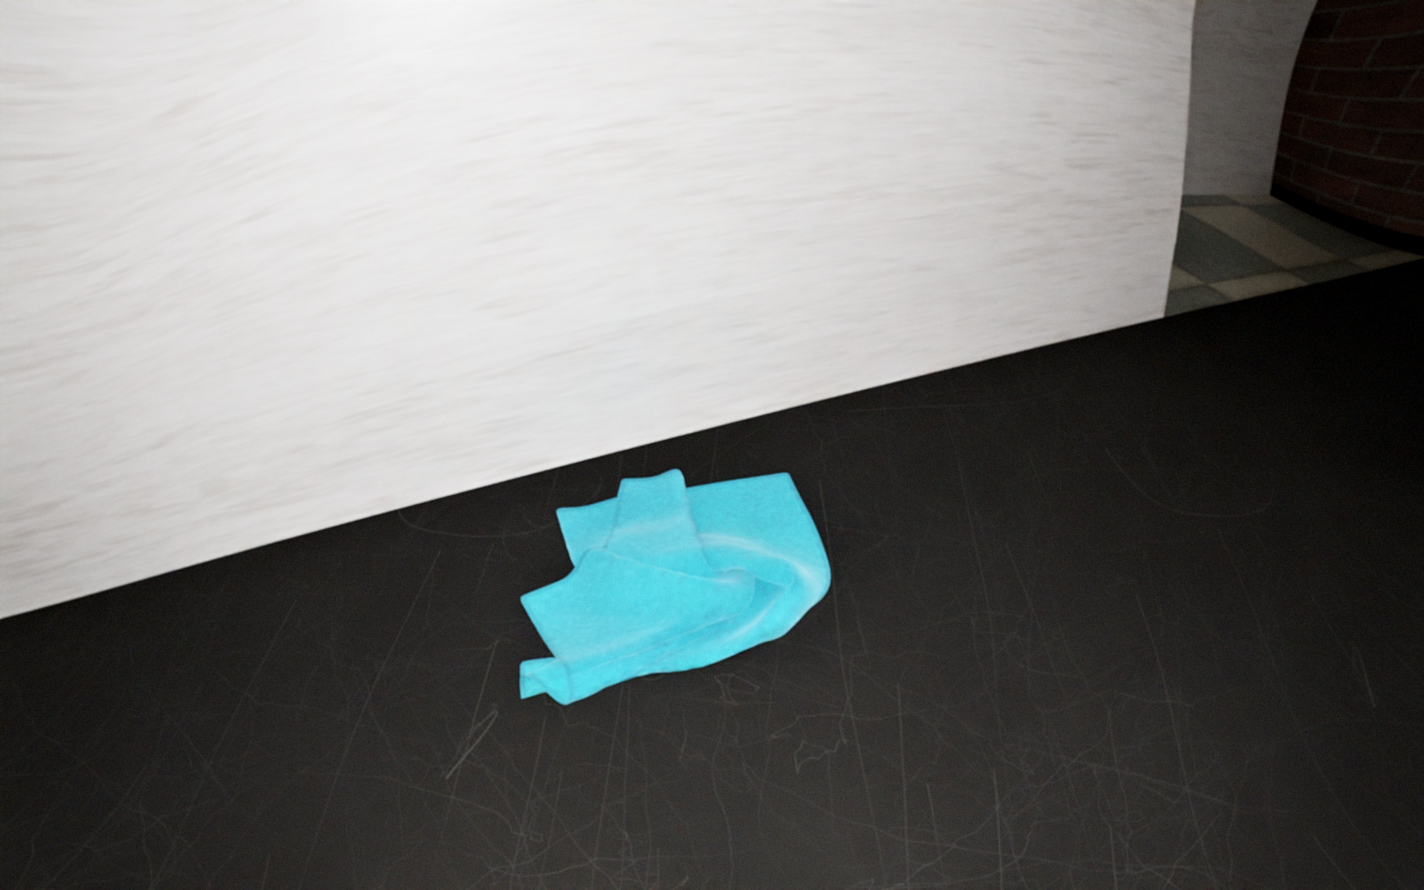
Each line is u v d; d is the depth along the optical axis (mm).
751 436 708
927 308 740
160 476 532
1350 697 402
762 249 644
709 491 645
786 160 608
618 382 662
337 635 524
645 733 458
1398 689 401
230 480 565
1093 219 758
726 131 577
